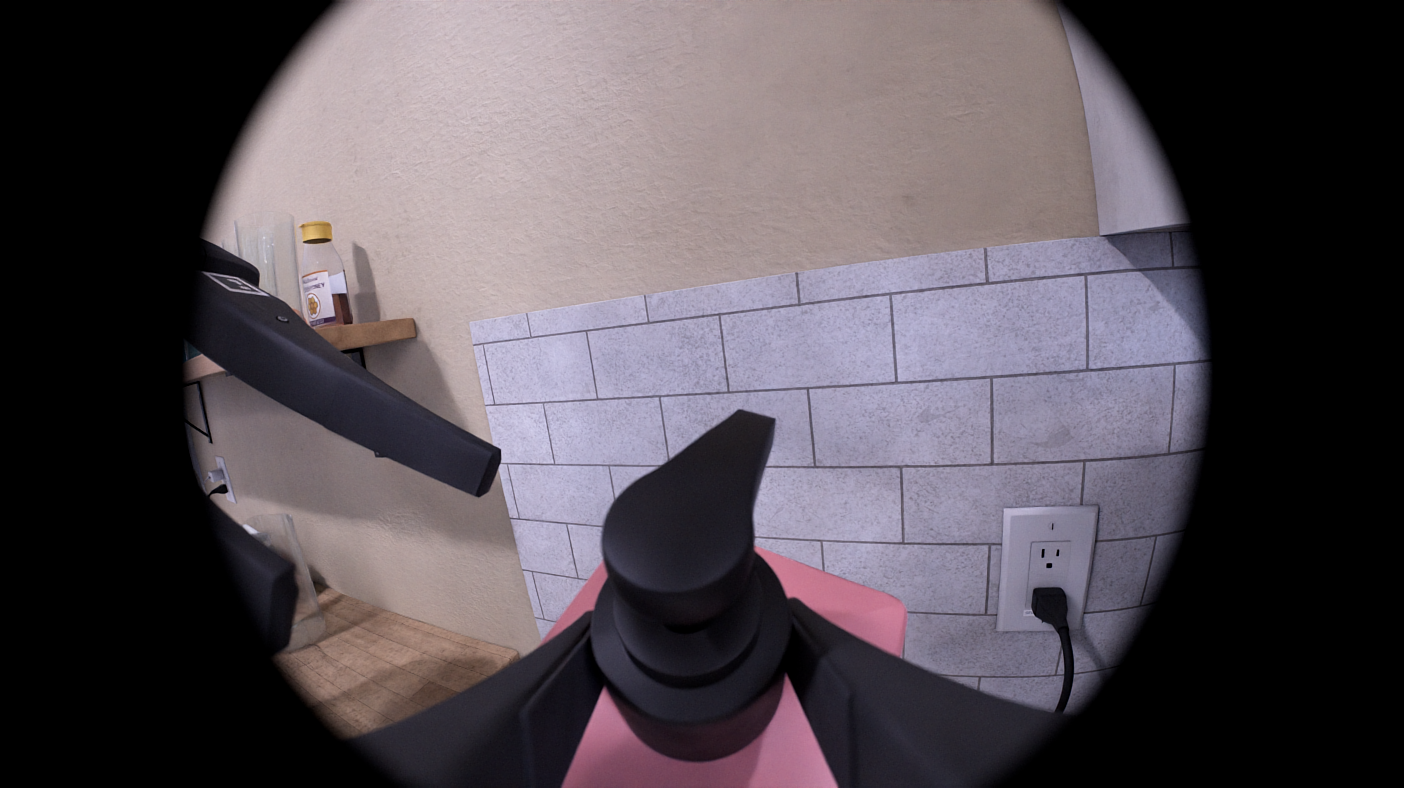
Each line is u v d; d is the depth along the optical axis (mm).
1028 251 327
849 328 386
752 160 395
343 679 570
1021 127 317
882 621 98
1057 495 349
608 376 480
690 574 53
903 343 373
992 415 358
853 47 348
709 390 442
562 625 103
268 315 115
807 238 392
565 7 428
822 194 380
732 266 419
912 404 379
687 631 67
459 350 561
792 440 422
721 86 392
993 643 388
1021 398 347
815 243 390
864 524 413
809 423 413
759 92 382
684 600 52
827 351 396
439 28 487
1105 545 339
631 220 446
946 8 317
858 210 373
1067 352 329
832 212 380
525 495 556
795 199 389
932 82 333
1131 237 296
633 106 423
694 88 400
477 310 538
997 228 338
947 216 350
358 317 627
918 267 358
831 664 55
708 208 417
